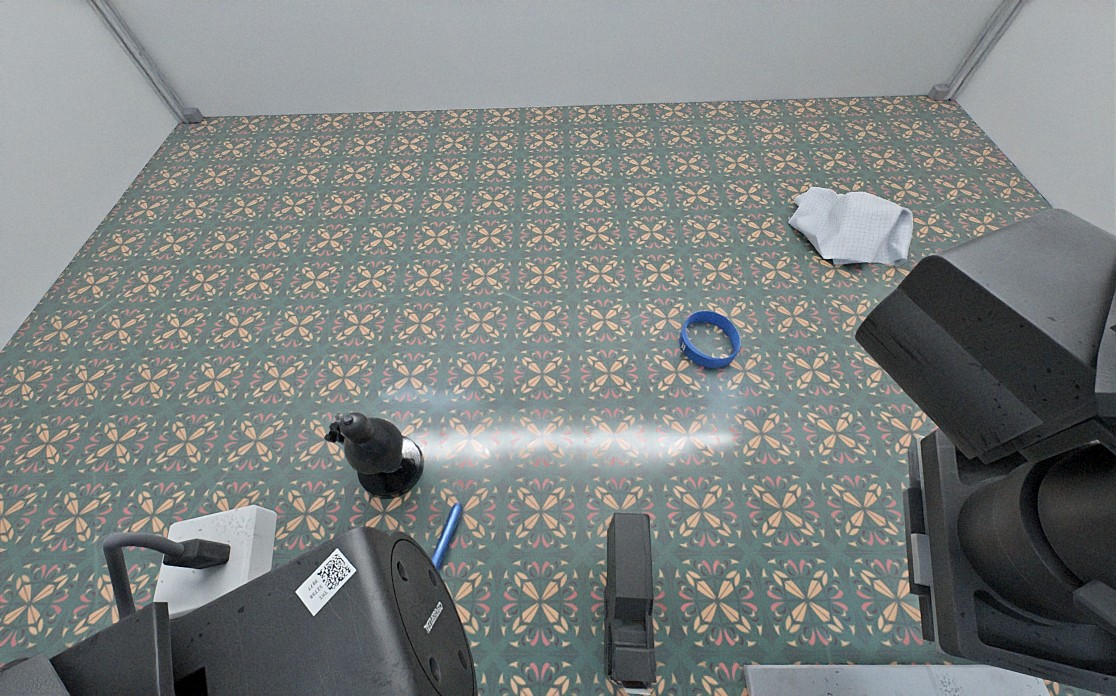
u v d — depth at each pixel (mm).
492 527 408
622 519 316
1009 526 162
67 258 605
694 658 351
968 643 183
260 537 180
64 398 494
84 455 458
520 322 532
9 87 544
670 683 343
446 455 446
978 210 611
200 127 778
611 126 743
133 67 704
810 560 386
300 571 122
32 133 567
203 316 551
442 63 722
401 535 154
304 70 731
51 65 590
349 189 675
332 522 415
